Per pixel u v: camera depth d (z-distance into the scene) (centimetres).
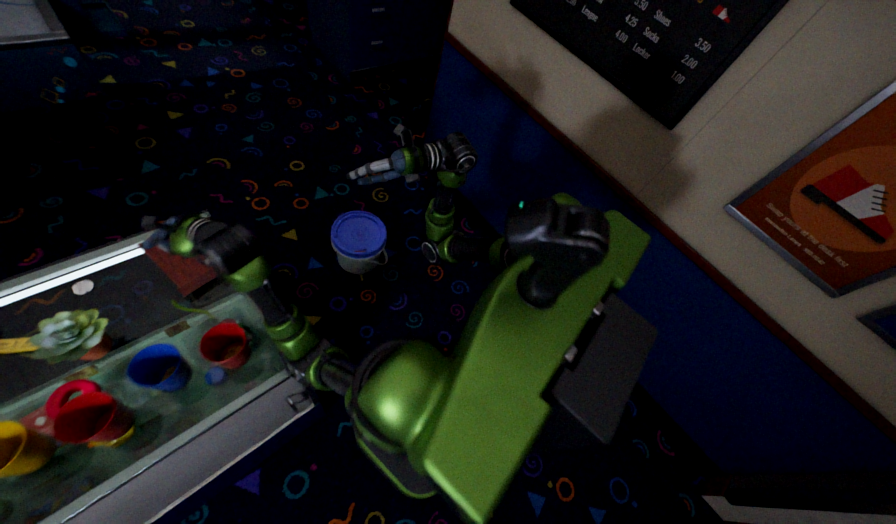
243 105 257.8
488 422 40.2
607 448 192.4
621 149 153.1
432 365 44.0
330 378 70.0
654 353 189.4
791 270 127.1
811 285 124.7
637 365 50.8
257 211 214.5
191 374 82.9
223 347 87.2
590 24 139.0
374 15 269.5
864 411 128.5
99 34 175.6
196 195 209.7
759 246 131.1
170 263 91.7
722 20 110.2
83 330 75.1
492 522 160.8
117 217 190.7
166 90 246.6
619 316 54.8
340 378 67.1
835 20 94.3
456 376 42.5
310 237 214.3
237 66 278.2
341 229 195.0
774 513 162.0
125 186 201.3
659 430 205.9
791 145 112.0
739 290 142.4
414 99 314.5
